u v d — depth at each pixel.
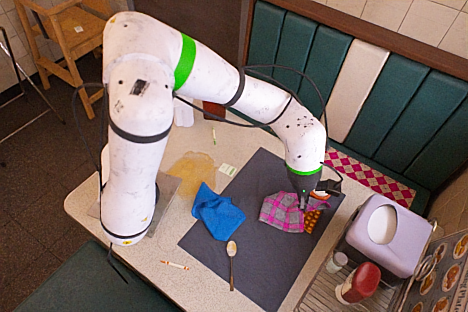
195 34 1.952
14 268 1.674
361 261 0.892
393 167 1.548
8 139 2.161
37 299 1.171
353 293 0.778
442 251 0.868
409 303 0.833
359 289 0.756
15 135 2.183
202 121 1.326
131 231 0.765
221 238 1.024
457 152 1.316
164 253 0.997
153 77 0.525
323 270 0.987
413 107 1.306
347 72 1.380
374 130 1.482
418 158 1.442
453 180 1.460
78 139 2.186
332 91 1.488
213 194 1.096
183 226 1.052
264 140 1.280
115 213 0.709
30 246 1.744
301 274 0.977
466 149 1.286
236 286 0.948
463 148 1.291
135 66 0.528
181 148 1.239
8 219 1.829
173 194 1.105
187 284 0.946
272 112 0.830
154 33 0.591
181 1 1.839
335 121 1.580
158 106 0.497
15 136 2.178
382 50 1.252
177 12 1.918
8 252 1.721
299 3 1.332
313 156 0.799
